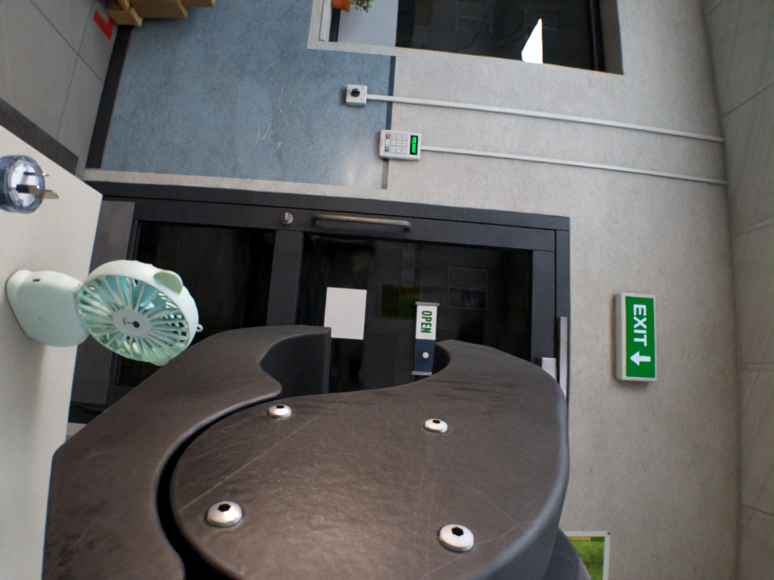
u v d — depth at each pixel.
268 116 1.901
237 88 1.915
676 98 2.021
